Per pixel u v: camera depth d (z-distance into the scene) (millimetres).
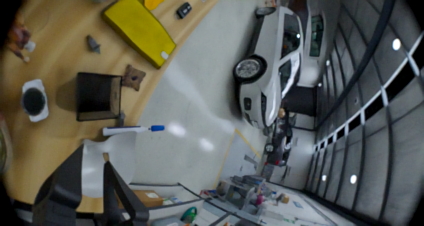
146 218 87
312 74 12124
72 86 157
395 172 1218
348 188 3382
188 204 1192
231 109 2913
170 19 314
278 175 11475
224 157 3051
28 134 83
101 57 195
